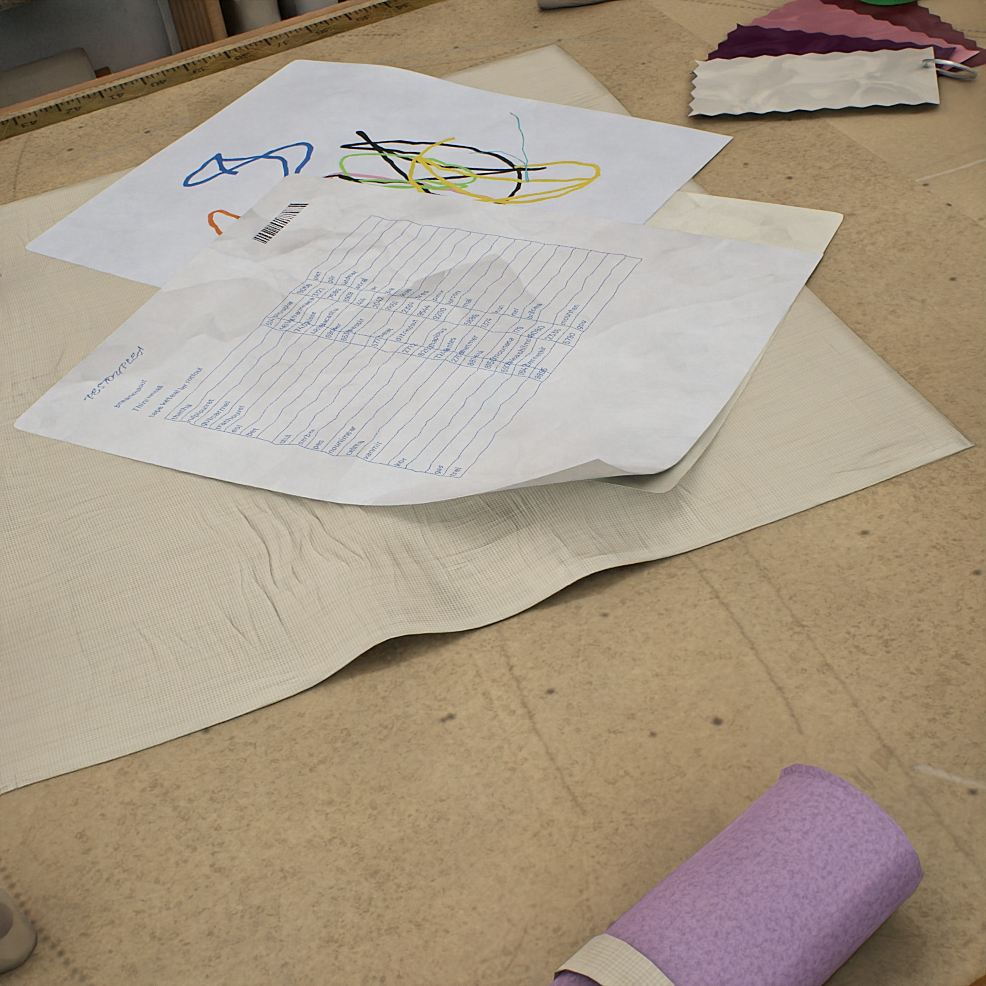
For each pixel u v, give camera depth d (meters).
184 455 0.639
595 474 0.551
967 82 0.789
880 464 0.579
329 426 0.638
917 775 0.473
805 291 0.669
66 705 0.542
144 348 0.704
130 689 0.544
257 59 0.925
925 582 0.532
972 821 0.458
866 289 0.666
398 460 0.612
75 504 0.627
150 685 0.544
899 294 0.660
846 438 0.593
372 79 0.869
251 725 0.525
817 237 0.699
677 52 0.858
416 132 0.824
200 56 0.939
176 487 0.627
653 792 0.481
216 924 0.466
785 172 0.747
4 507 0.628
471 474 0.596
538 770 0.494
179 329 0.712
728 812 0.472
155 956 0.461
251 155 0.830
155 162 0.840
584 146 0.789
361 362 0.672
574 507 0.575
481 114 0.831
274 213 0.779
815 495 0.571
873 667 0.507
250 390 0.668
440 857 0.474
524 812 0.482
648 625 0.535
